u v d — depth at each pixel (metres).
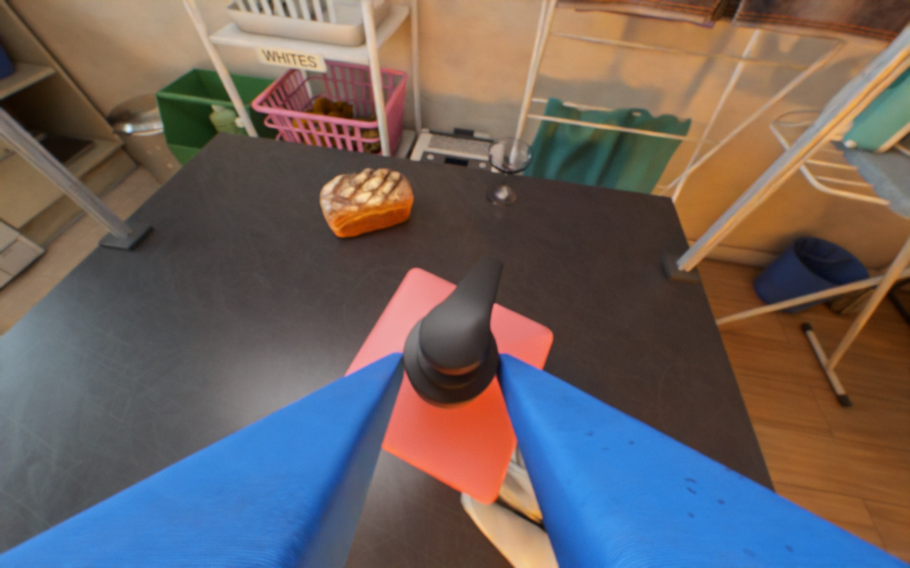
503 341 0.145
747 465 0.452
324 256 0.619
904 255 0.846
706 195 1.417
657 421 0.479
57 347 0.490
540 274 0.624
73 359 0.481
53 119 1.644
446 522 0.395
